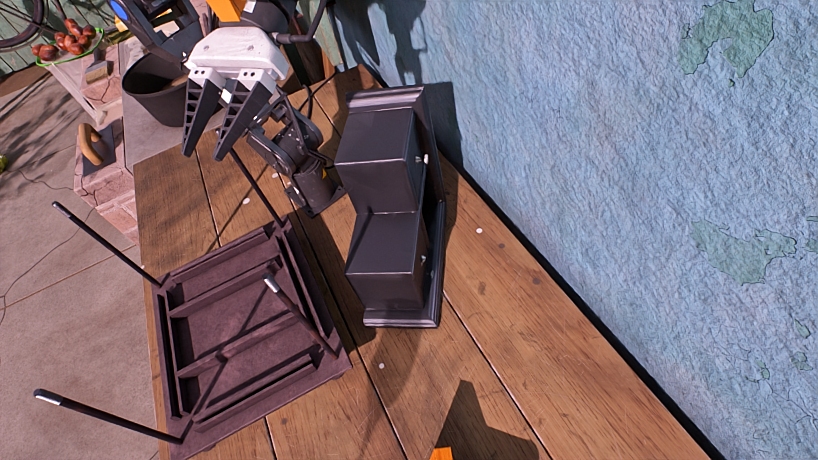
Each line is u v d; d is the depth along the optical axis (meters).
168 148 0.993
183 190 0.862
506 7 0.441
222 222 0.786
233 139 0.384
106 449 1.299
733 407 0.410
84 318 1.626
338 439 0.522
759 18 0.233
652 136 0.344
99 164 0.999
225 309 0.617
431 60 0.693
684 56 0.285
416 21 0.673
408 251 0.532
